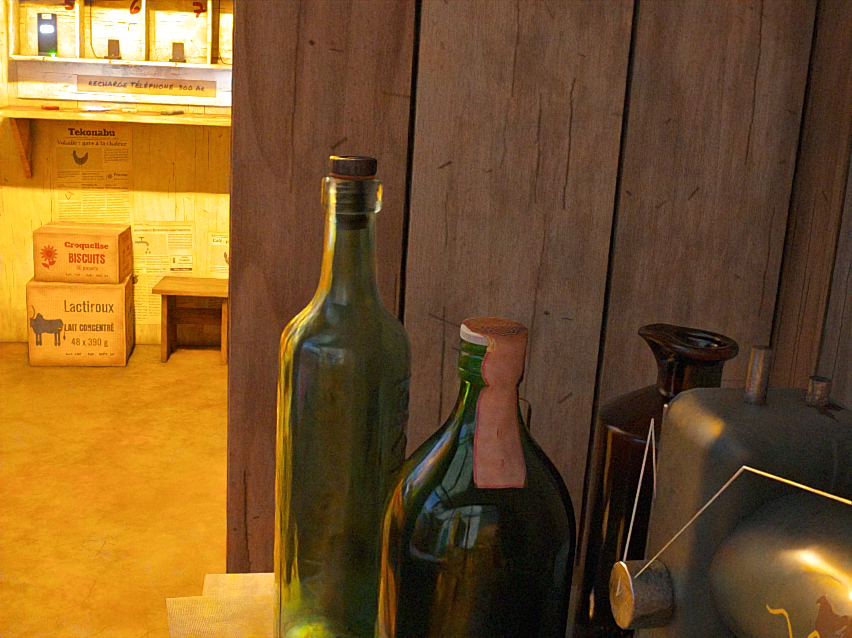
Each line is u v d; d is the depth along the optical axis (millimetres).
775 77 785
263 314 772
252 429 794
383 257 775
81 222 3613
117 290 3407
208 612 634
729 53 774
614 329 818
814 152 785
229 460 798
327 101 739
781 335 833
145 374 3410
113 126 3546
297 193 752
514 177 773
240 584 675
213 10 3489
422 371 802
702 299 823
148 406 3100
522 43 748
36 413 2977
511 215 781
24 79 3449
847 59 740
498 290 795
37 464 2609
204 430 2929
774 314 845
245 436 795
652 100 774
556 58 755
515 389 452
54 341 3409
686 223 804
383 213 766
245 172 743
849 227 736
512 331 445
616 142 779
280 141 741
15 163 3526
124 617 1921
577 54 757
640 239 801
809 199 792
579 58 758
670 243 806
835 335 752
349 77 737
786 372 823
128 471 2605
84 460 2656
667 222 801
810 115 792
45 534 2231
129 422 2954
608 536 562
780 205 813
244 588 670
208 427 2955
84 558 2137
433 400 810
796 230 811
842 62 747
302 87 733
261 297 768
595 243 797
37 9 3397
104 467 2620
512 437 451
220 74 3548
